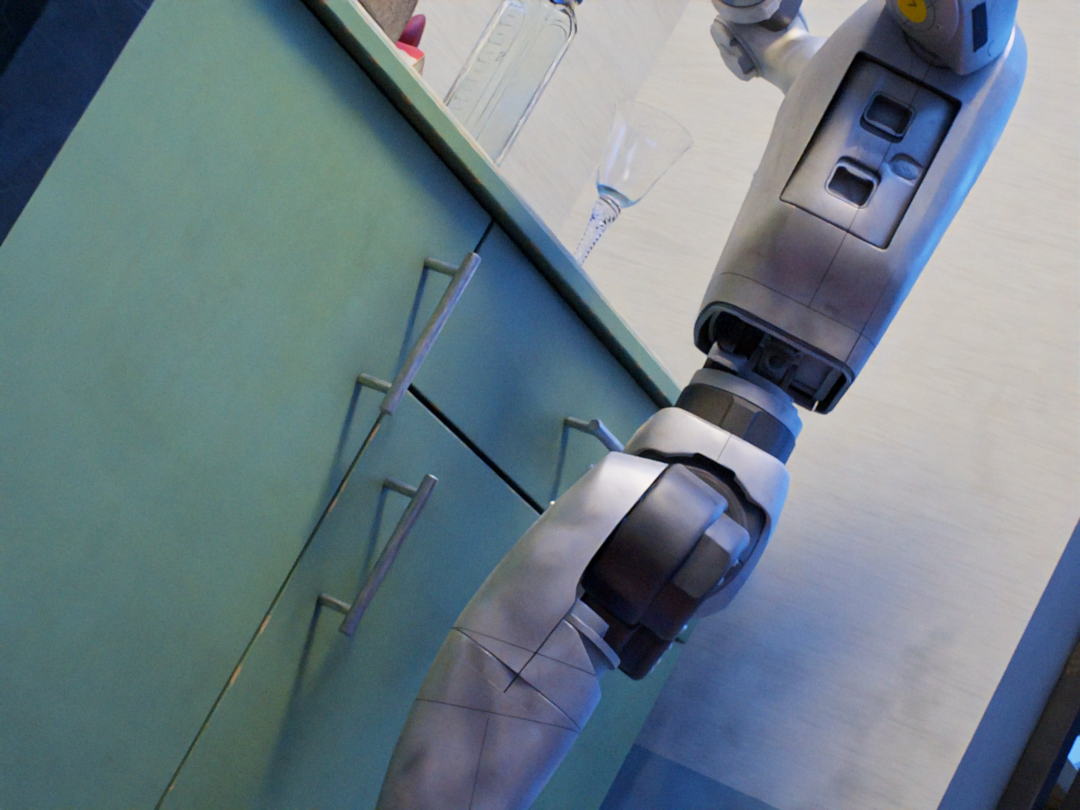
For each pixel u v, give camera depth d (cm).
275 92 145.4
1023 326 212.4
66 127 73.8
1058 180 217.8
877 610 205.9
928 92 156.9
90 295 138.0
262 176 146.6
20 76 71.6
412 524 162.6
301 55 146.2
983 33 153.7
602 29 238.0
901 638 203.6
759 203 157.2
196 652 154.5
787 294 155.7
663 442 153.9
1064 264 213.4
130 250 139.5
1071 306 211.1
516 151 232.6
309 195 150.5
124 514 145.5
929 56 156.5
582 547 142.0
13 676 141.9
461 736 140.0
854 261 154.4
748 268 156.1
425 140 158.9
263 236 148.2
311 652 164.1
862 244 154.4
